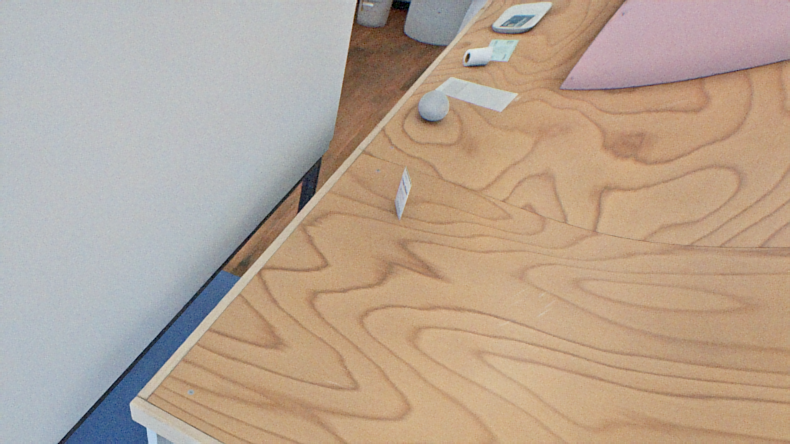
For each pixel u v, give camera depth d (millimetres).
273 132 1088
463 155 1103
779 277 826
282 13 892
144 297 934
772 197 939
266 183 1179
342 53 1222
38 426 828
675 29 1180
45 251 664
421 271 875
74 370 845
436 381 736
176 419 716
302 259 905
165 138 774
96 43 575
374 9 4141
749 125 1072
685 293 820
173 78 724
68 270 719
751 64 1185
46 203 628
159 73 693
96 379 918
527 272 868
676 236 905
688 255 873
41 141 578
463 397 717
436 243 919
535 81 1318
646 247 894
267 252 921
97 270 777
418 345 777
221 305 846
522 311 812
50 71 541
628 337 770
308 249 921
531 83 1314
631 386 714
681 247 887
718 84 1176
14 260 625
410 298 837
